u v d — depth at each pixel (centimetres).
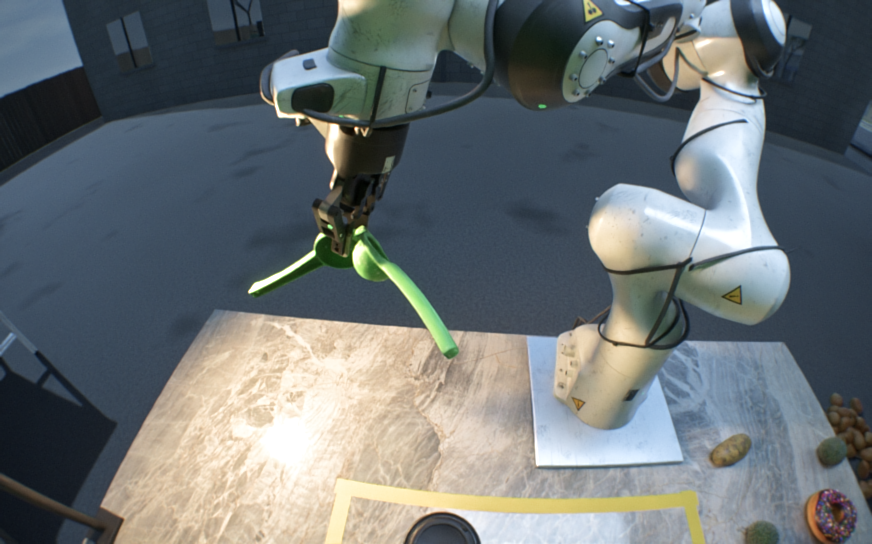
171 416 55.0
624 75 26.0
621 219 35.9
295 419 56.7
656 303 40.4
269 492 46.8
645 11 20.7
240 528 42.0
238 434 53.7
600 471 49.2
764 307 28.3
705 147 34.1
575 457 50.3
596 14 17.3
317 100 22.9
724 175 32.3
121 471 45.4
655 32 23.6
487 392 61.3
